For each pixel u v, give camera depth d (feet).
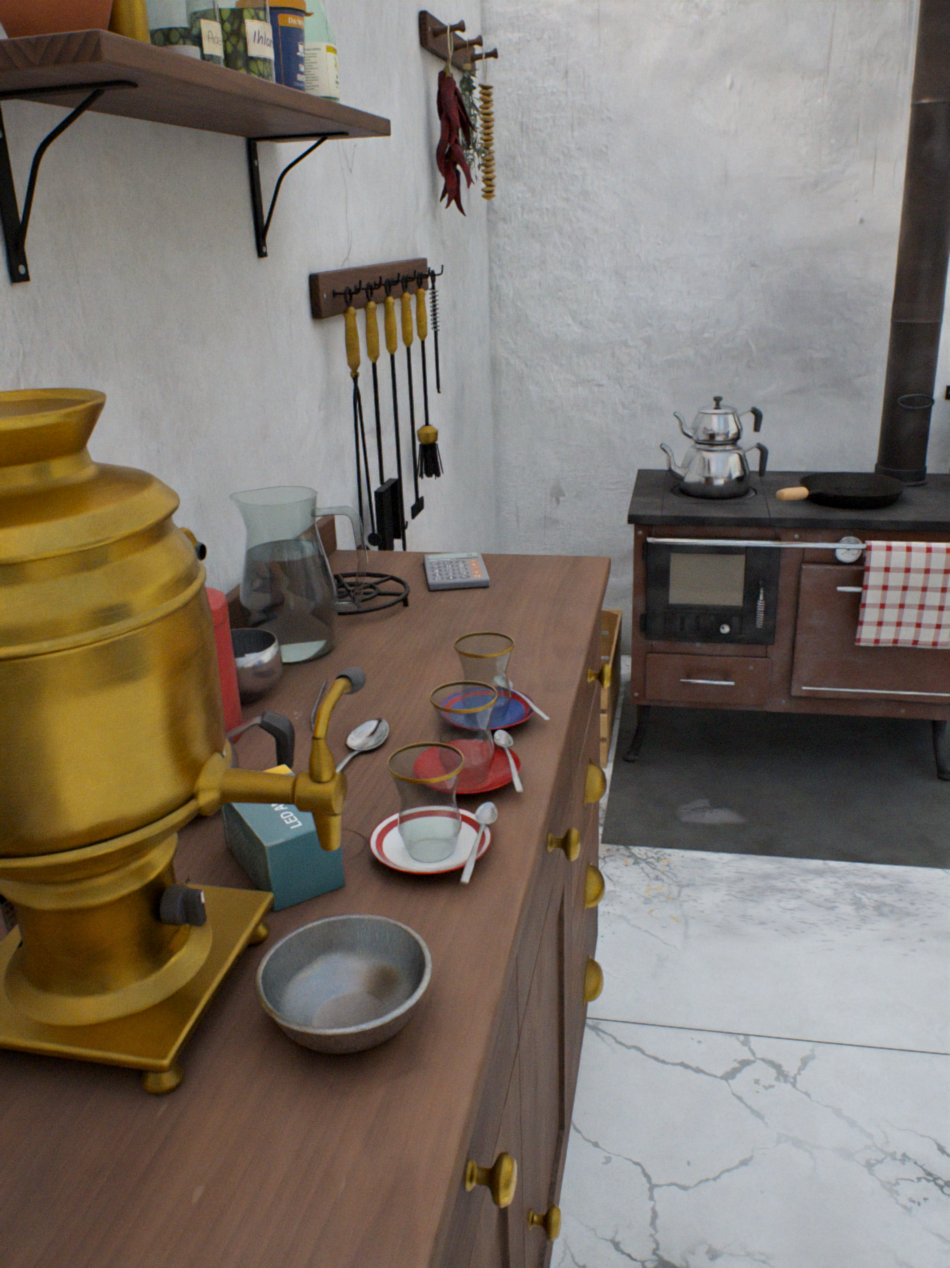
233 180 4.319
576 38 8.926
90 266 3.314
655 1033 5.856
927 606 7.525
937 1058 5.580
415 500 6.939
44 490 1.784
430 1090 2.045
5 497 1.751
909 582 7.473
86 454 1.899
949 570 7.400
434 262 7.728
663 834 7.754
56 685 1.729
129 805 1.871
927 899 6.889
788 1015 5.943
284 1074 2.096
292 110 3.492
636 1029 5.891
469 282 8.969
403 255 6.893
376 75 6.141
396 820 2.908
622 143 9.170
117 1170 1.883
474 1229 2.345
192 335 4.028
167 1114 2.005
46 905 2.028
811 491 7.549
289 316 4.990
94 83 2.661
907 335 8.087
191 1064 2.128
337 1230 1.756
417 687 3.854
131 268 3.560
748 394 9.771
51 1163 1.900
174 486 3.940
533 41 9.002
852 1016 5.911
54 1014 2.105
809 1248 4.561
